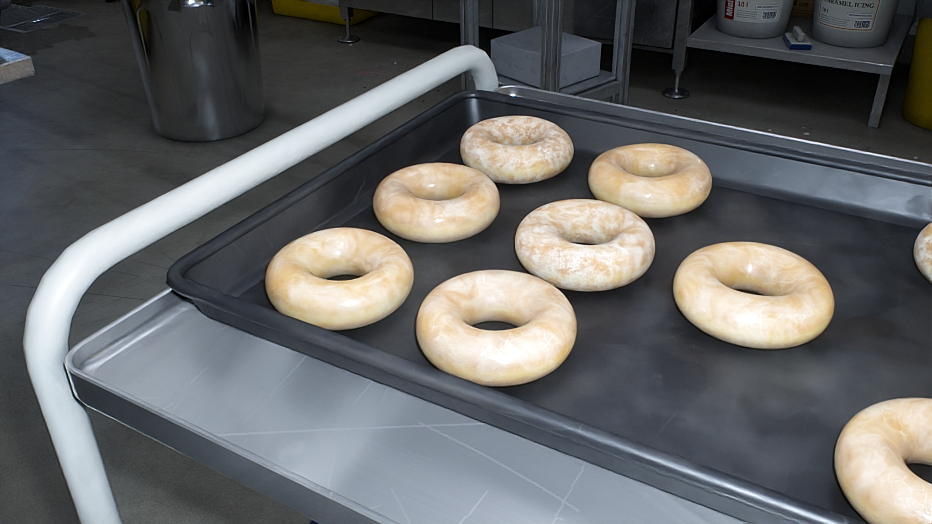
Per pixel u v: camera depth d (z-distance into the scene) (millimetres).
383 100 675
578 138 714
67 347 479
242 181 562
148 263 2012
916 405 397
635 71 3123
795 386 456
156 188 2348
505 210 629
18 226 2172
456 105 742
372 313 492
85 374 453
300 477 389
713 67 3151
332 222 611
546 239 532
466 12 2570
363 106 658
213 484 1413
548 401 448
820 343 488
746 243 525
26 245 2090
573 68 2551
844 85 2976
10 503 1382
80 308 1855
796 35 2689
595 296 531
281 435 432
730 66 3158
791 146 710
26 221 2195
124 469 1444
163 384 468
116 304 1867
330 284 491
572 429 386
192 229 2150
